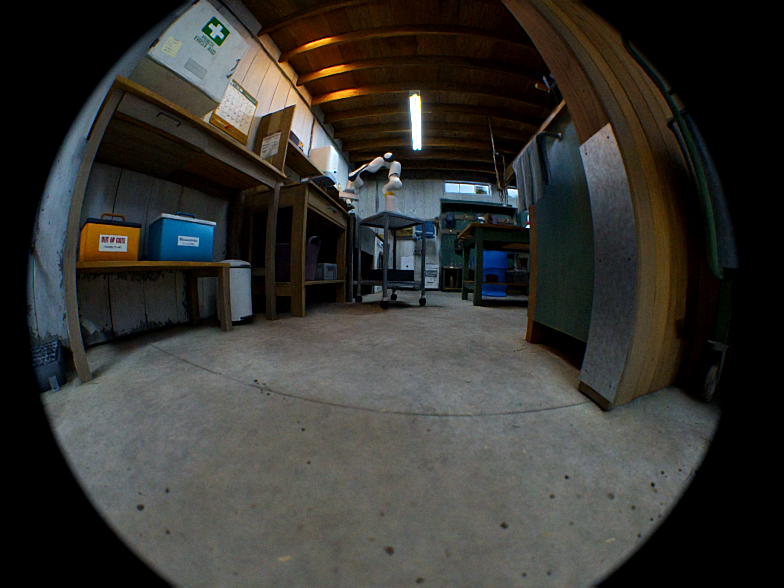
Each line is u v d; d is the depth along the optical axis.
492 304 2.091
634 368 0.239
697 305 0.166
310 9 0.571
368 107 2.116
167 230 0.547
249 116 1.057
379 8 0.666
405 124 2.443
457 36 0.907
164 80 0.283
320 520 0.148
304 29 0.814
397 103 2.053
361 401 0.417
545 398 0.370
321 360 0.629
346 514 0.161
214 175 0.878
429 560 0.101
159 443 0.170
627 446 0.149
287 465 0.225
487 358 0.645
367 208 4.239
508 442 0.265
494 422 0.324
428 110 2.011
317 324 1.110
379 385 0.490
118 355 0.363
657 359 0.222
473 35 0.783
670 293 0.202
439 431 0.318
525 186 0.623
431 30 0.828
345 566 0.094
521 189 0.664
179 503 0.099
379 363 0.626
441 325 1.140
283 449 0.255
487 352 0.701
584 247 0.440
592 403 0.300
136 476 0.090
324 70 1.380
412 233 4.039
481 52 1.039
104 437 0.099
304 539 0.119
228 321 0.862
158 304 0.705
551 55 0.223
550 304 0.637
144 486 0.086
